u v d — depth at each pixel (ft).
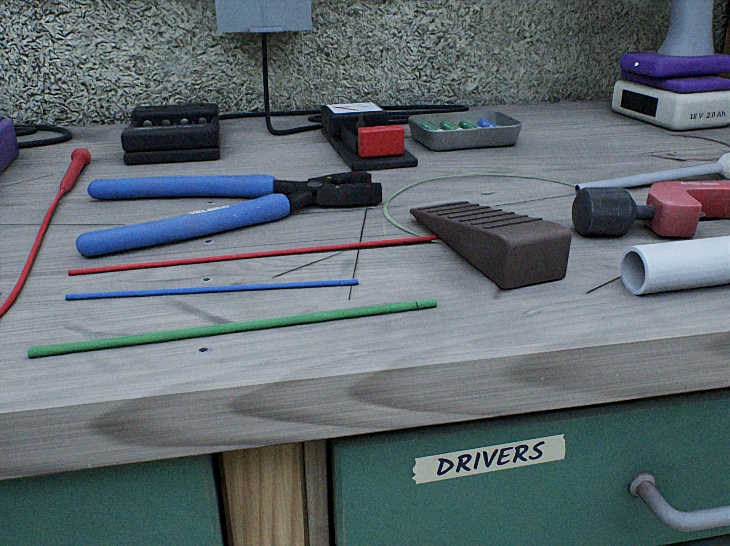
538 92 2.852
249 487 1.208
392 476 1.177
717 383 1.176
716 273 1.218
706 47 2.391
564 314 1.169
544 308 1.189
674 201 1.445
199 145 2.042
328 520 1.275
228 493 1.204
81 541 1.110
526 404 1.115
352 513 1.195
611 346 1.099
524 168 1.967
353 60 2.668
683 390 1.168
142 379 1.001
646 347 1.114
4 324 1.155
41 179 1.913
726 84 2.337
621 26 2.809
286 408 1.031
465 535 1.269
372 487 1.179
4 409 0.948
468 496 1.230
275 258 1.397
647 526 1.353
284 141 2.284
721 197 1.552
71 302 1.227
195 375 1.009
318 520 1.269
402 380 1.050
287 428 1.046
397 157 1.988
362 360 1.042
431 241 1.482
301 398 1.029
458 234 1.370
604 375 1.121
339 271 1.337
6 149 2.005
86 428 0.981
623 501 1.311
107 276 1.326
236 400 1.009
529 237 1.223
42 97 2.506
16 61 2.441
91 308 1.205
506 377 1.085
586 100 2.914
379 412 1.067
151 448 1.015
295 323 1.138
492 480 1.225
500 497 1.246
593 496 1.290
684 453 1.289
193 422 1.010
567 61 2.820
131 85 2.553
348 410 1.054
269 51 2.594
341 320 1.157
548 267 1.262
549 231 1.243
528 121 2.522
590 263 1.360
